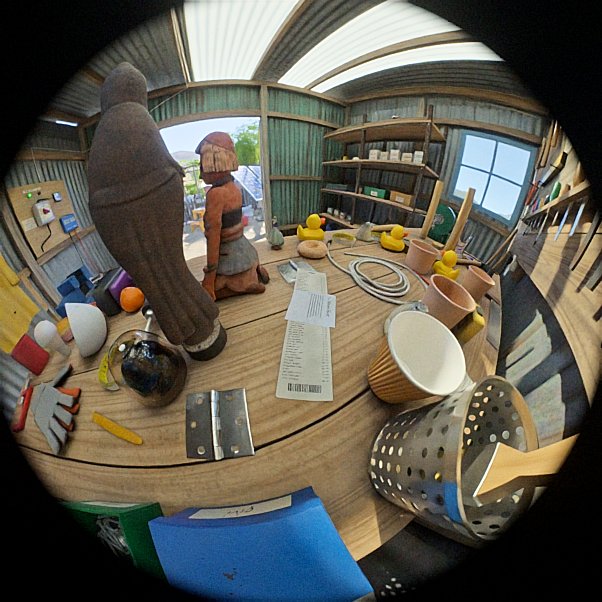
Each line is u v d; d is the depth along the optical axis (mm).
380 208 1832
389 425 103
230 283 241
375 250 443
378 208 1853
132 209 59
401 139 983
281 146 1539
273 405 138
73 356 112
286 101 1075
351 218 1776
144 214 68
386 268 357
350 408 134
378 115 1053
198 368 163
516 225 412
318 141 1632
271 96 970
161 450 79
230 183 175
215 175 155
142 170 51
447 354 106
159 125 671
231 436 109
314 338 204
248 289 262
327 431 118
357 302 259
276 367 172
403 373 88
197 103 721
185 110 722
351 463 90
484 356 147
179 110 686
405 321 138
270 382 158
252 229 3420
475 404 98
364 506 53
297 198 2165
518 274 280
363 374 163
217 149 127
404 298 268
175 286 114
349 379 159
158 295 105
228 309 245
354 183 1981
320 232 439
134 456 60
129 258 73
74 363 104
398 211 1597
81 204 519
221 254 226
